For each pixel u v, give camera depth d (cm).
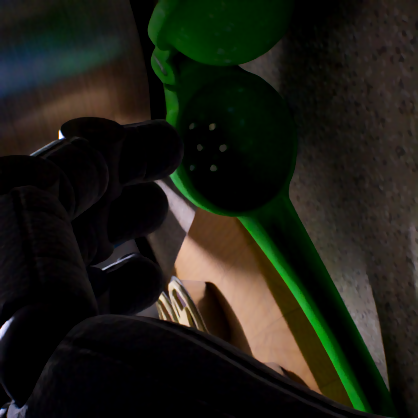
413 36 22.4
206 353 10.2
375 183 28.4
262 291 41.1
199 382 9.8
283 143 33.4
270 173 33.6
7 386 11.3
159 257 75.5
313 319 33.1
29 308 11.5
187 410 9.6
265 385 9.9
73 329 11.0
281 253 32.1
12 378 11.1
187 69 29.7
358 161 29.0
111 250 19.5
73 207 15.8
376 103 26.0
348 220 31.9
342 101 28.3
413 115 24.2
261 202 32.4
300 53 29.8
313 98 30.4
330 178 31.9
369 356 33.8
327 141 30.8
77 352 10.6
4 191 14.4
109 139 17.0
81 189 16.0
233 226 41.4
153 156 17.7
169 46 27.7
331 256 35.1
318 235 35.6
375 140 27.1
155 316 75.6
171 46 27.8
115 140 17.0
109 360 10.3
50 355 11.0
